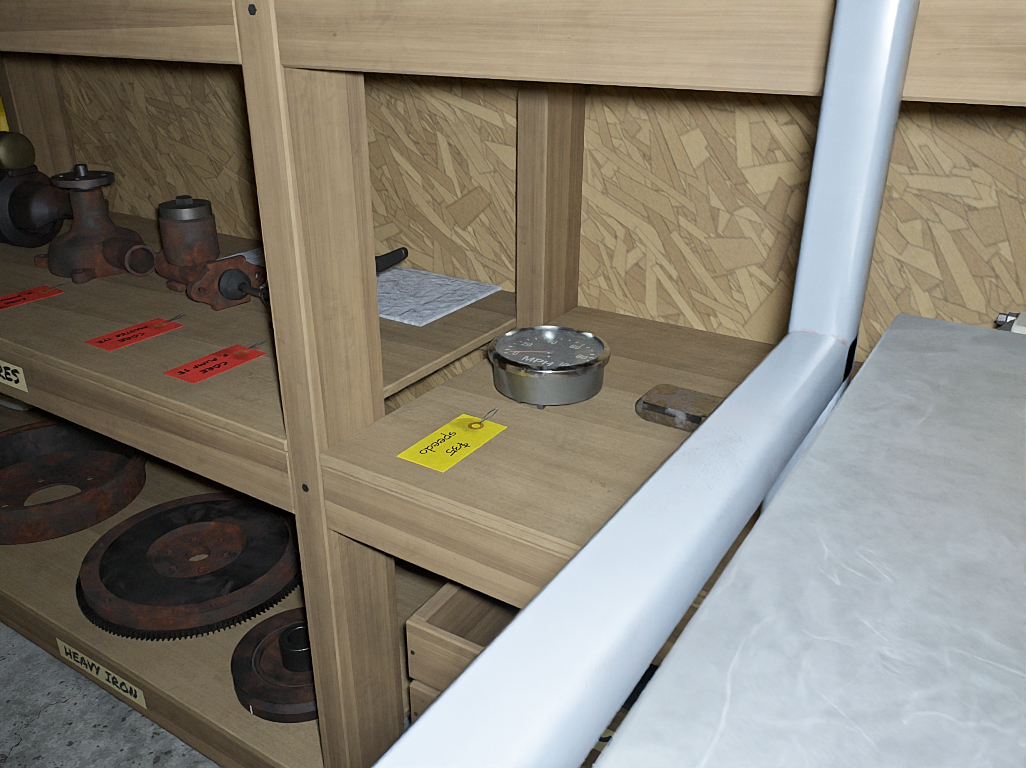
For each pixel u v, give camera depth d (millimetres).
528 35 477
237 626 1137
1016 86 363
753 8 409
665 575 202
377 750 896
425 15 509
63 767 1049
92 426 905
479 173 1080
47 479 1477
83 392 891
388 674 880
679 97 908
